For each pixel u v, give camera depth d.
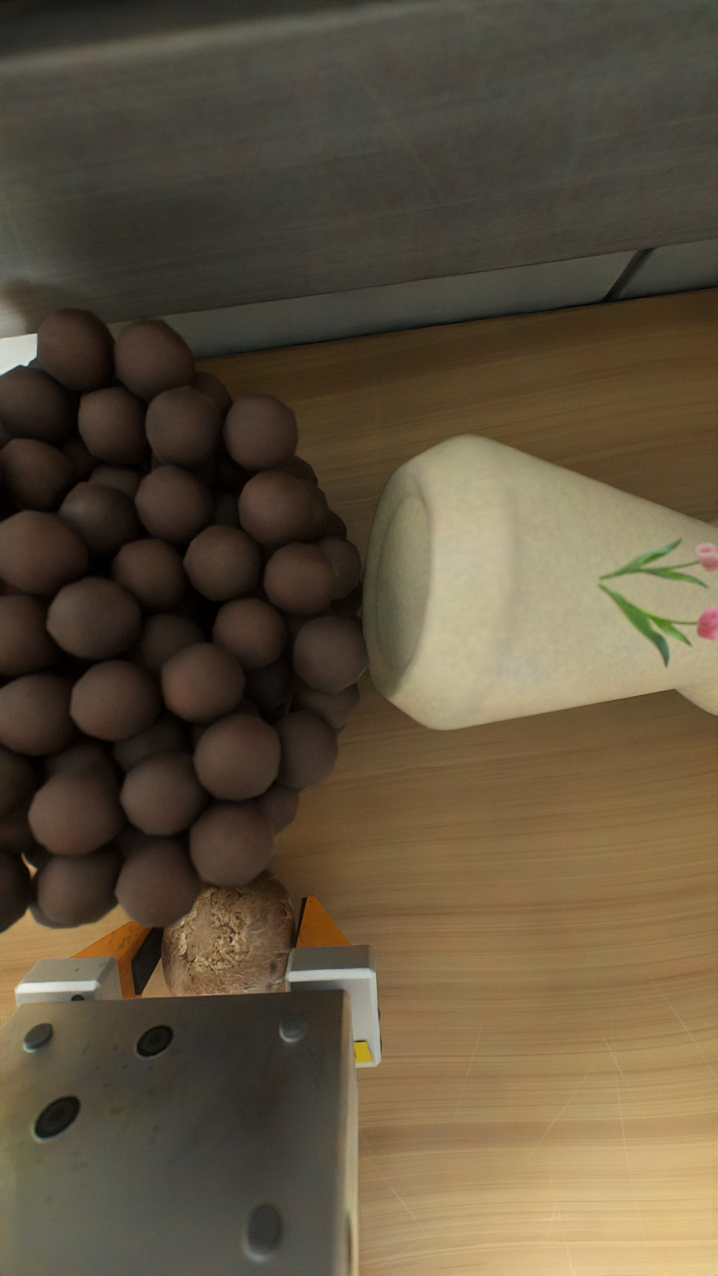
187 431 0.107
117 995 0.145
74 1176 0.090
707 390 0.186
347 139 0.107
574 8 0.089
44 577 0.099
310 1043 0.113
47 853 0.123
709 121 0.114
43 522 0.099
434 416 0.188
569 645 0.103
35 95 0.092
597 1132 0.188
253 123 0.101
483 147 0.113
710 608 0.116
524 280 0.176
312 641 0.108
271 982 0.157
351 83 0.097
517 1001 0.188
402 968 0.189
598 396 0.187
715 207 0.139
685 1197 0.187
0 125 0.096
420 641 0.104
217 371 0.189
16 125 0.096
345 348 0.188
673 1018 0.187
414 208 0.126
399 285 0.171
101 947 0.157
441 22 0.089
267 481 0.110
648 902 0.187
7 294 0.137
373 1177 0.189
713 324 0.186
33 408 0.114
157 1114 0.099
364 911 0.189
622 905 0.187
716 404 0.186
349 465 0.188
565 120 0.109
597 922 0.188
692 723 0.187
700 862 0.187
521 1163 0.188
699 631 0.117
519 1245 0.188
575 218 0.136
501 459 0.102
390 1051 0.189
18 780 0.101
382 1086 0.189
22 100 0.092
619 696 0.128
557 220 0.136
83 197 0.112
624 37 0.095
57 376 0.115
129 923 0.171
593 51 0.096
